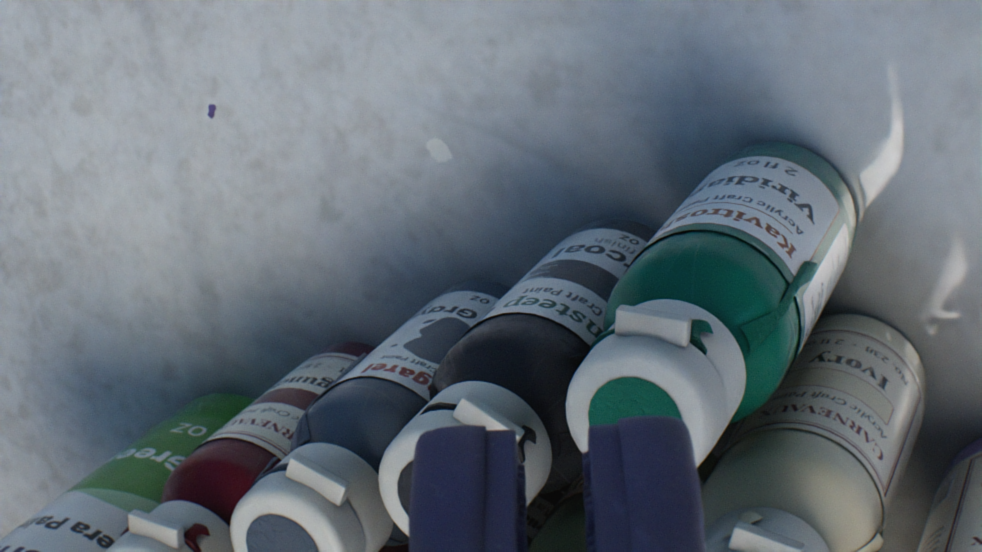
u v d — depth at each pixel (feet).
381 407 0.997
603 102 1.122
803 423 0.912
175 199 1.310
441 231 1.203
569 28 1.119
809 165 1.026
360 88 1.207
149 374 1.373
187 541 0.998
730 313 0.853
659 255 0.887
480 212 1.184
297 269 1.271
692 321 0.817
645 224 1.127
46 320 1.412
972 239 1.022
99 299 1.376
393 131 1.203
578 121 1.134
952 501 0.971
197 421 1.269
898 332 1.052
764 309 0.859
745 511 0.850
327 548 0.909
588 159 1.136
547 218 1.160
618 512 0.504
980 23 0.988
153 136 1.306
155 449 1.224
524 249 1.175
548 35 1.127
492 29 1.146
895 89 1.025
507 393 0.902
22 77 1.356
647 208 1.123
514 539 0.497
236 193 1.280
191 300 1.329
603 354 0.801
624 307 0.809
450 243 1.202
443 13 1.160
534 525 1.069
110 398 1.401
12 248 1.408
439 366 0.969
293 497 0.915
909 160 1.032
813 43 1.042
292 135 1.244
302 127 1.238
